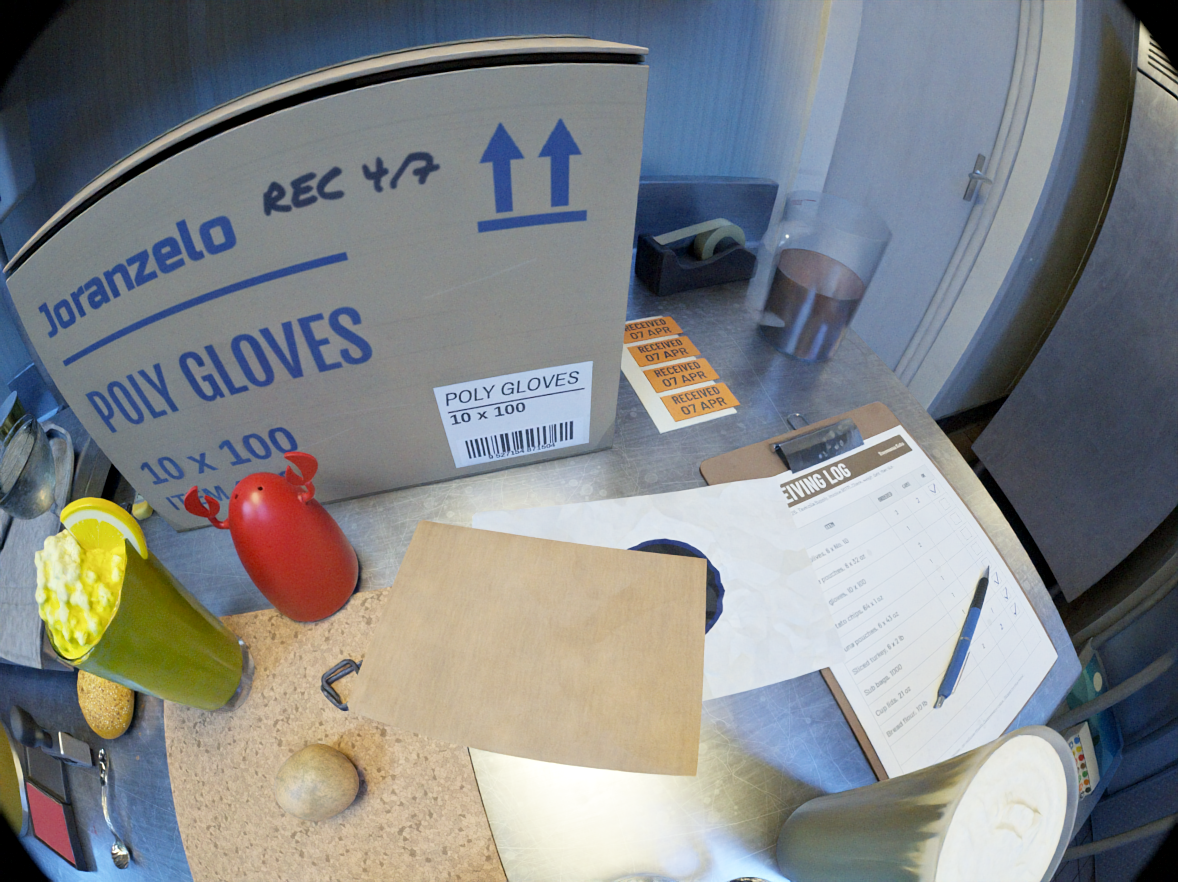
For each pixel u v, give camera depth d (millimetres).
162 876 111
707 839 199
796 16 393
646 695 253
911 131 716
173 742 189
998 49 511
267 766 199
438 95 154
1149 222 425
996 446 1234
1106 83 358
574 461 365
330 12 277
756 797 214
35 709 140
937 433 403
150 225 138
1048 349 954
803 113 516
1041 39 395
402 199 186
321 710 229
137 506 294
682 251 537
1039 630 258
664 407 403
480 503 337
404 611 274
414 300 228
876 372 456
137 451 226
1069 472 941
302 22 272
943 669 251
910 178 818
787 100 496
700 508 338
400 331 240
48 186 200
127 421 207
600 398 325
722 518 331
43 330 131
